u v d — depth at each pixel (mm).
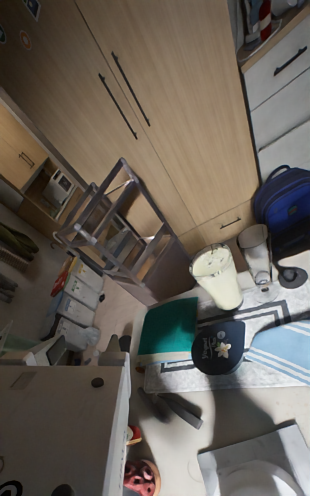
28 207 1827
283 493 193
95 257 2544
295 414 279
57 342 137
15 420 62
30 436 57
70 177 2227
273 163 950
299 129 795
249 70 658
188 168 956
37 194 2121
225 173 963
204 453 337
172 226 1329
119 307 2072
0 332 1711
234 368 325
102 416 68
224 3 471
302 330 288
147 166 958
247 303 387
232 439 325
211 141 829
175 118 756
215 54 571
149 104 715
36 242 2095
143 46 564
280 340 315
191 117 749
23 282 1942
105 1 479
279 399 300
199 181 1018
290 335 302
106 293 2401
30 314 1987
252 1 560
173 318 479
